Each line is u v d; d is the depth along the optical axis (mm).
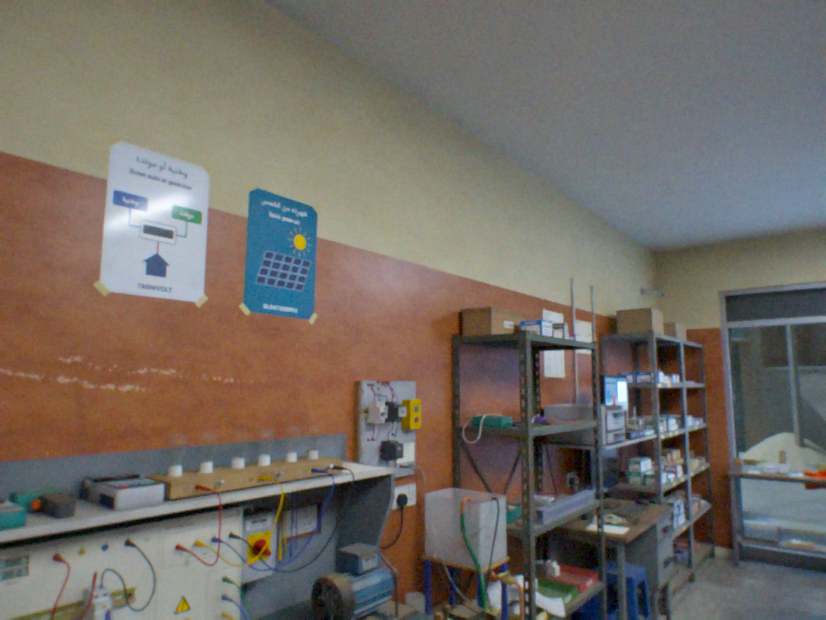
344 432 2044
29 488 1236
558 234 3716
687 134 2921
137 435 1458
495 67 2318
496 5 1932
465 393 2688
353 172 2198
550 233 3616
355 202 2193
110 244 1443
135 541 1265
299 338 1916
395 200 2390
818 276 4676
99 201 1431
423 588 2322
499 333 2613
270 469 1508
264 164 1859
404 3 1924
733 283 5095
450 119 2780
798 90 2460
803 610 3682
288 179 1935
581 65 2296
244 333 1745
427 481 2402
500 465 2888
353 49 2195
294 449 1832
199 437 1596
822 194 3811
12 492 1154
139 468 1434
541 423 2682
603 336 4126
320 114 2081
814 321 4691
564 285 3723
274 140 1900
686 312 5332
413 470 2178
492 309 2573
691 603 3850
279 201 1895
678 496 4670
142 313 1497
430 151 2626
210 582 1400
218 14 1761
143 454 1445
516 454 3028
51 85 1359
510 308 3109
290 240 1919
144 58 1556
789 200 3946
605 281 4358
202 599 1379
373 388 2136
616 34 2086
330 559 1912
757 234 4851
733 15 1962
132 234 1491
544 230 3547
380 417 2051
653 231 4784
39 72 1339
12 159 1281
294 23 2015
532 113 2713
